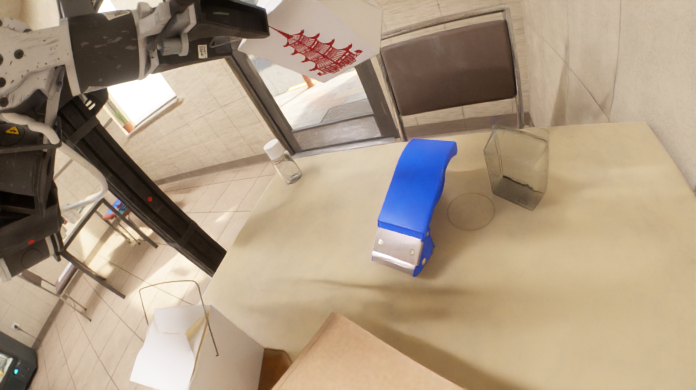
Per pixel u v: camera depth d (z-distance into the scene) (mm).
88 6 112
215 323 234
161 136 2672
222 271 441
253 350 281
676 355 115
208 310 238
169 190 3253
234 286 403
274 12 193
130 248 2595
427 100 732
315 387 178
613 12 296
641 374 126
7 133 111
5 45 71
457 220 324
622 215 221
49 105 114
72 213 1645
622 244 203
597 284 196
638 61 269
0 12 1320
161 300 1686
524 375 180
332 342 201
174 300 1625
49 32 89
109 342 1593
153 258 2170
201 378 194
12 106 86
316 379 182
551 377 167
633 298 167
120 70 140
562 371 166
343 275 339
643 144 255
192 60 225
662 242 177
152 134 2700
